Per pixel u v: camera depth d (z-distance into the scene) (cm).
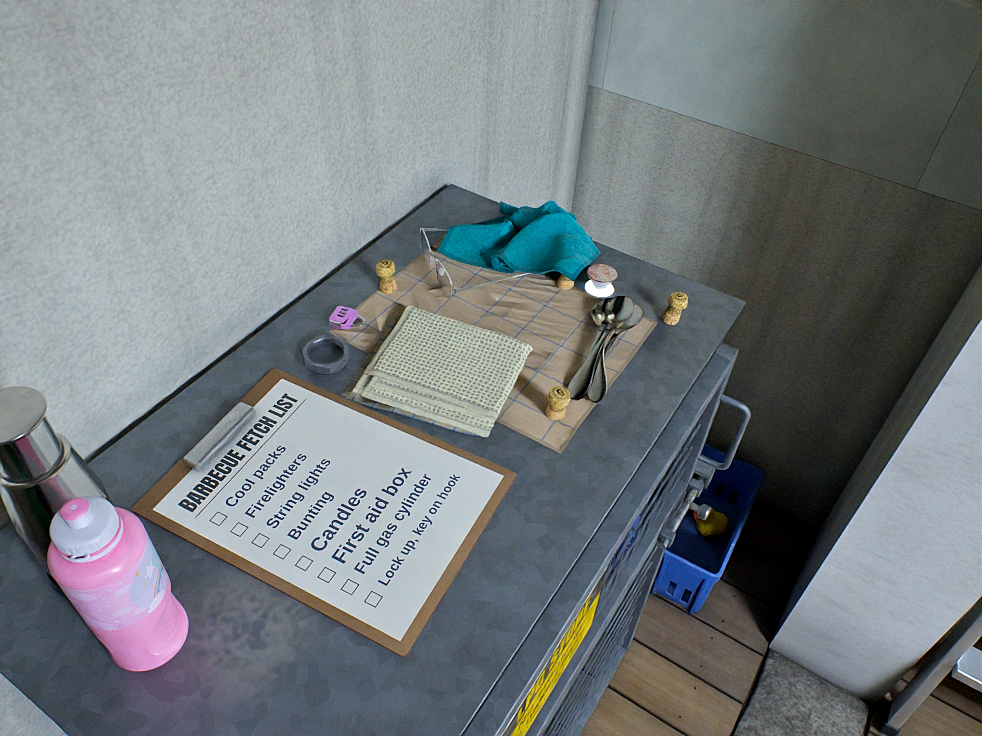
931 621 136.1
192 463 78.8
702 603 167.5
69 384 75.8
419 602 70.3
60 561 55.5
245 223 86.9
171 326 84.0
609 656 144.3
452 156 118.3
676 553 180.2
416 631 68.4
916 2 112.2
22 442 57.5
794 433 171.5
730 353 100.5
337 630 68.5
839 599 145.8
